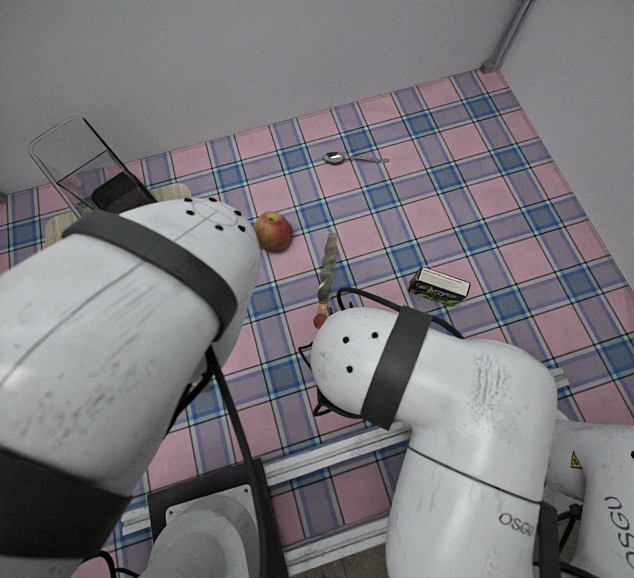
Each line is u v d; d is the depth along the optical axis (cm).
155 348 12.2
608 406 57.3
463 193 69.5
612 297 62.6
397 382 20.8
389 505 53.8
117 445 11.4
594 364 59.3
